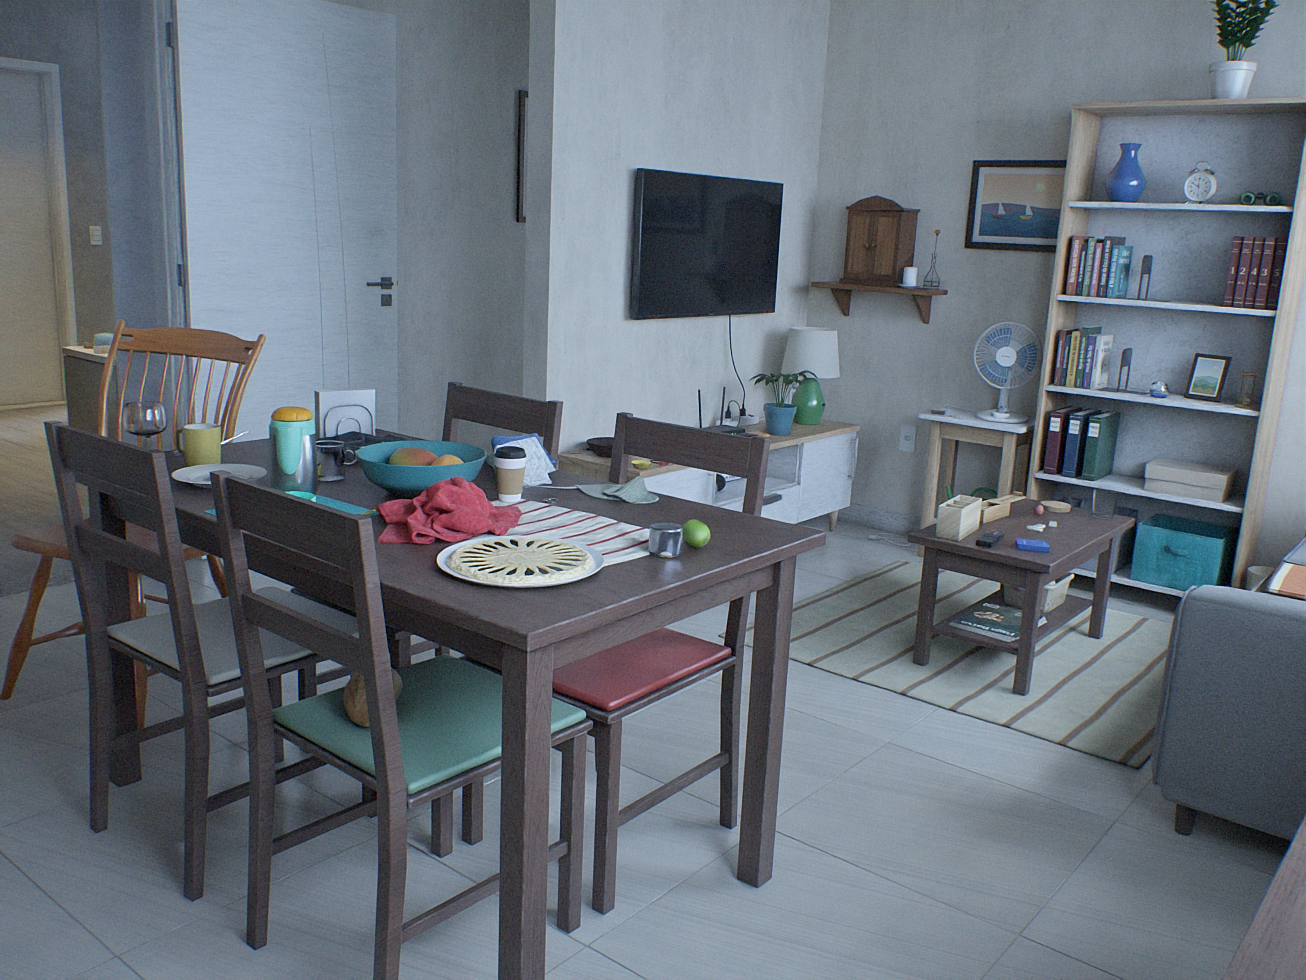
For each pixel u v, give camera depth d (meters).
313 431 2.201
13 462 5.800
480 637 1.739
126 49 4.290
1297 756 2.382
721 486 4.524
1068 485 4.643
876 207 4.839
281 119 4.220
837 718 3.176
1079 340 4.309
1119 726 3.192
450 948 2.097
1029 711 3.269
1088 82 4.382
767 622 2.214
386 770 1.728
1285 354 3.997
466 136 5.043
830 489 4.984
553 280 3.977
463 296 5.195
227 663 2.219
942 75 4.746
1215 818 2.706
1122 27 4.275
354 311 4.600
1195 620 2.485
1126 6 4.255
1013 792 2.793
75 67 7.173
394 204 4.643
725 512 2.318
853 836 2.553
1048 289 4.598
